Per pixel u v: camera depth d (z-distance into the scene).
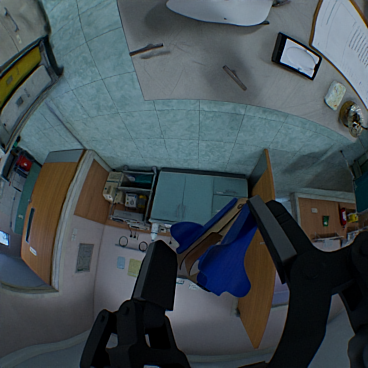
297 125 1.016
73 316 1.171
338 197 2.145
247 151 1.538
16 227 1.675
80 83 0.835
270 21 0.082
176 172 2.114
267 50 0.152
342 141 0.915
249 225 0.069
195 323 1.629
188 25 0.137
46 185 1.644
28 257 1.191
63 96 0.924
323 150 1.169
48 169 1.768
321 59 0.091
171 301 0.061
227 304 1.722
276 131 1.164
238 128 1.246
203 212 1.796
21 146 1.696
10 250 1.444
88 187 1.854
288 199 2.688
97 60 0.665
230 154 1.648
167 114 1.207
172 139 1.538
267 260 1.107
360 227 1.715
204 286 0.052
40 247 1.268
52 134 1.481
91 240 1.951
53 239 1.326
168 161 1.987
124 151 1.851
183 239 0.090
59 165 1.763
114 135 1.538
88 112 1.180
